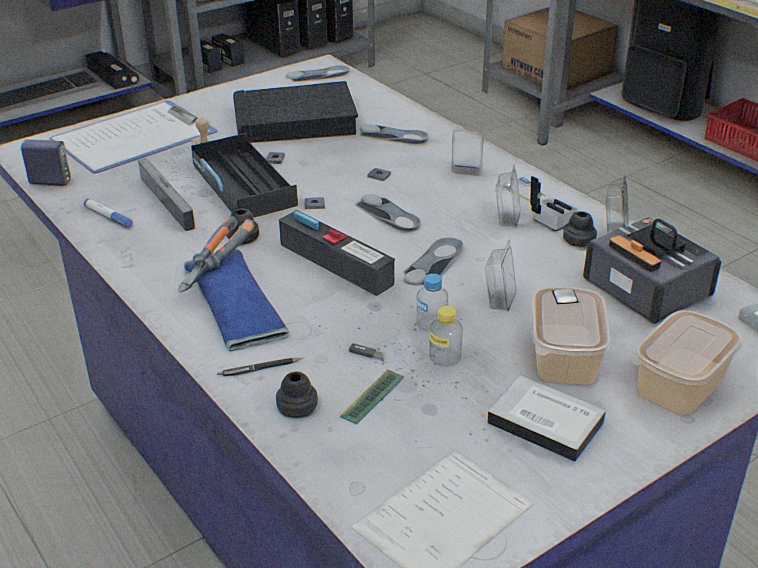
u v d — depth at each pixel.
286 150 2.258
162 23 4.362
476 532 1.340
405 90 4.382
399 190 2.106
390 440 1.486
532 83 4.143
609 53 4.160
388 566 1.294
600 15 4.226
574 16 4.194
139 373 2.204
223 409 1.543
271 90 2.417
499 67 4.283
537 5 4.509
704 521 1.854
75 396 2.718
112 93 3.978
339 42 4.524
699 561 1.935
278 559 1.859
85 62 4.232
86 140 2.292
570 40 3.871
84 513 2.372
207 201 2.070
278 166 2.196
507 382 1.594
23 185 2.128
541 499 1.389
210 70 4.235
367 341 1.682
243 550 2.023
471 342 1.680
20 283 3.164
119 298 1.794
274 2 4.257
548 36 3.697
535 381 1.596
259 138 2.286
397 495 1.395
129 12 4.247
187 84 4.165
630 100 3.829
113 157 2.223
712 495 1.818
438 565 1.294
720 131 3.565
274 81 2.577
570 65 4.033
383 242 1.938
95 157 2.223
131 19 4.267
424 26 5.024
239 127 2.267
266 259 1.890
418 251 1.912
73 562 2.253
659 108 3.738
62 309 3.048
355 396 1.568
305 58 4.370
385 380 1.594
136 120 2.378
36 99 3.895
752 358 1.643
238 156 2.226
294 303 1.773
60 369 2.812
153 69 4.406
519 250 1.914
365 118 2.395
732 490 1.867
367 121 2.381
